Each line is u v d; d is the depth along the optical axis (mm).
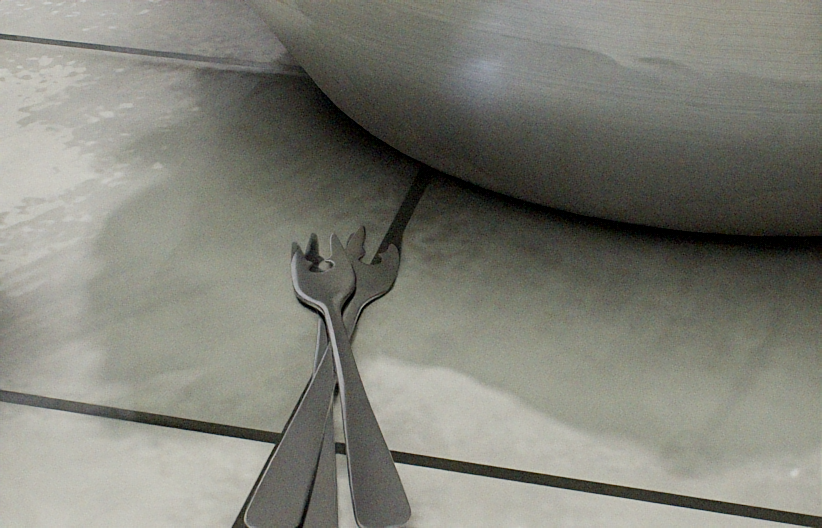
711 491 413
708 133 455
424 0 452
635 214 505
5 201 529
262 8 523
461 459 423
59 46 623
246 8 652
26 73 604
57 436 430
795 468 420
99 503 409
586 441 429
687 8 422
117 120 574
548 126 472
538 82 455
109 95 590
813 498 411
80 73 604
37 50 620
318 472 415
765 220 496
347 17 477
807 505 409
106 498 410
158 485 414
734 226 501
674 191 487
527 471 419
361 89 517
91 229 515
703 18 423
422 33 461
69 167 547
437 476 417
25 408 440
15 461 422
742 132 453
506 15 442
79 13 647
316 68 535
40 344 464
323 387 440
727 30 424
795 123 447
